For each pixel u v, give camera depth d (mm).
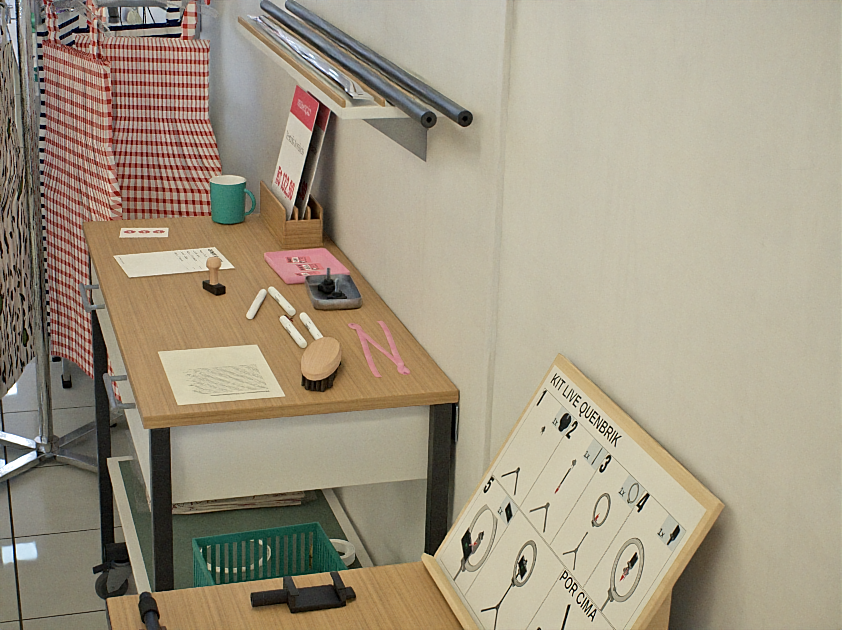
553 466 1803
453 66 2314
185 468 2327
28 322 3821
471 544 1886
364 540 3077
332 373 2388
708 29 1517
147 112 3763
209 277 2895
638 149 1694
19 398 4508
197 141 3781
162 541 2323
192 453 2322
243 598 1868
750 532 1502
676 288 1625
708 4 1513
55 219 3733
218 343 2552
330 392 2360
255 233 3193
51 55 3587
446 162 2380
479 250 2253
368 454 2412
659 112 1637
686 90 1572
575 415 1811
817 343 1358
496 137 2115
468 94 2254
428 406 2415
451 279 2395
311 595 1864
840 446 1333
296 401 2321
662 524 1576
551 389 1884
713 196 1530
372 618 1832
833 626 1364
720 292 1529
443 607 1863
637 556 1588
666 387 1665
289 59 2626
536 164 2002
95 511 3823
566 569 1688
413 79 2399
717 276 1533
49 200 3741
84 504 3858
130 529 3075
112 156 3455
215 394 2335
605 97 1772
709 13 1513
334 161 3111
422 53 2465
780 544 1446
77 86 3500
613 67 1745
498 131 2105
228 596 1871
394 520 2836
